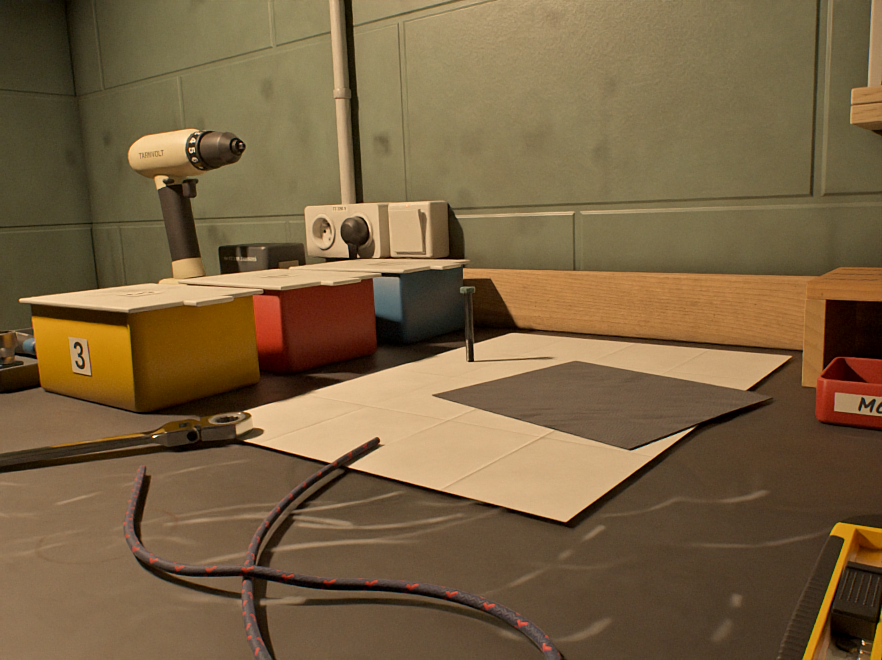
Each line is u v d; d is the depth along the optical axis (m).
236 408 0.584
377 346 0.822
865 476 0.392
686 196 0.773
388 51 0.983
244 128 1.185
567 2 0.820
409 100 0.975
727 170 0.744
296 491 0.385
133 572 0.320
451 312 0.878
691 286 0.757
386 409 0.550
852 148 0.674
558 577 0.301
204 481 0.426
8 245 1.398
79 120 1.486
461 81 0.921
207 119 1.239
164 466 0.455
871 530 0.283
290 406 0.570
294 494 0.382
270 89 1.134
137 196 1.404
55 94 1.446
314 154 1.098
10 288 1.406
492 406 0.541
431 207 0.935
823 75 0.679
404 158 0.995
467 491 0.386
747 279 0.722
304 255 1.042
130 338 0.567
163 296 0.628
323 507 0.382
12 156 1.393
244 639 0.266
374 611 0.281
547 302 0.863
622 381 0.598
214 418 0.506
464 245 0.957
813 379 0.570
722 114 0.739
